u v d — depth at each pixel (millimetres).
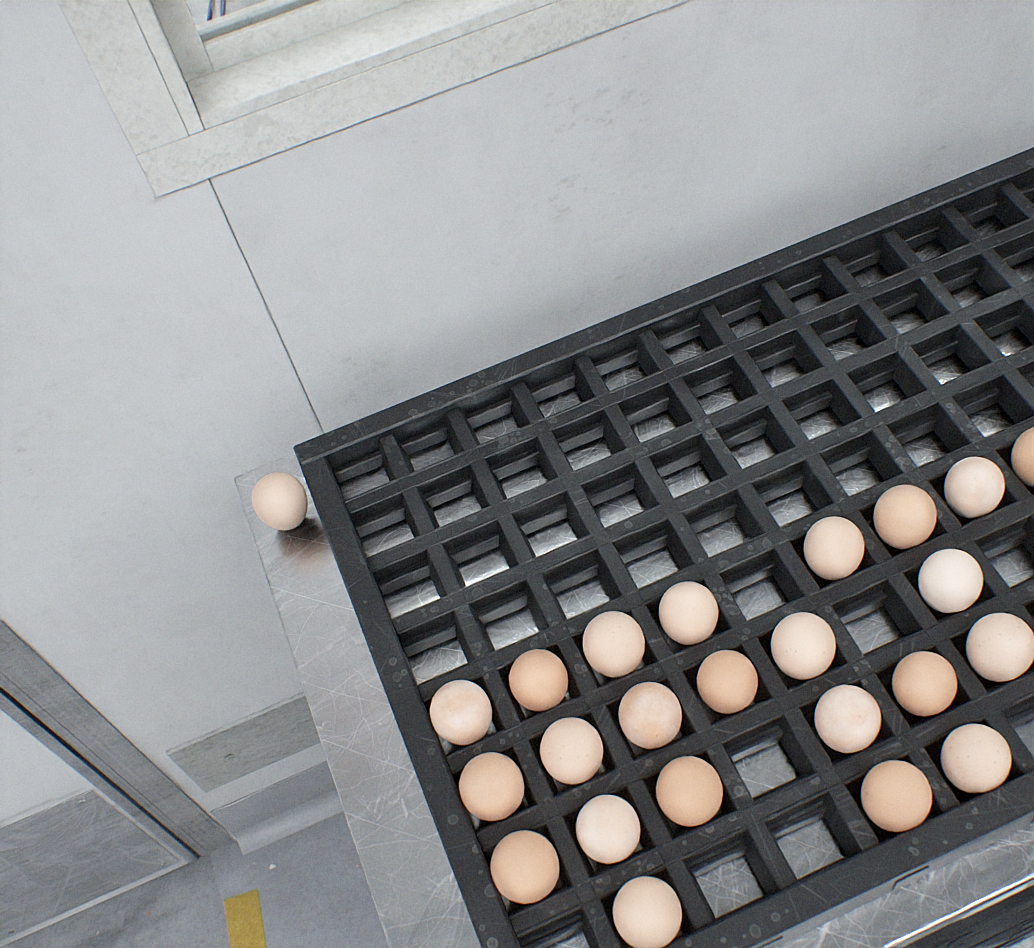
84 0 756
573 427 1005
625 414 1013
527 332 1167
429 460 1033
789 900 759
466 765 822
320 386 1110
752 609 918
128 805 1543
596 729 851
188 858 1728
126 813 1559
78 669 1295
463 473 993
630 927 747
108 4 764
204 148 869
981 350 989
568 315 1171
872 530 907
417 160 958
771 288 1052
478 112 946
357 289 1037
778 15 991
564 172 1029
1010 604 861
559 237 1086
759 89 1045
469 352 1155
